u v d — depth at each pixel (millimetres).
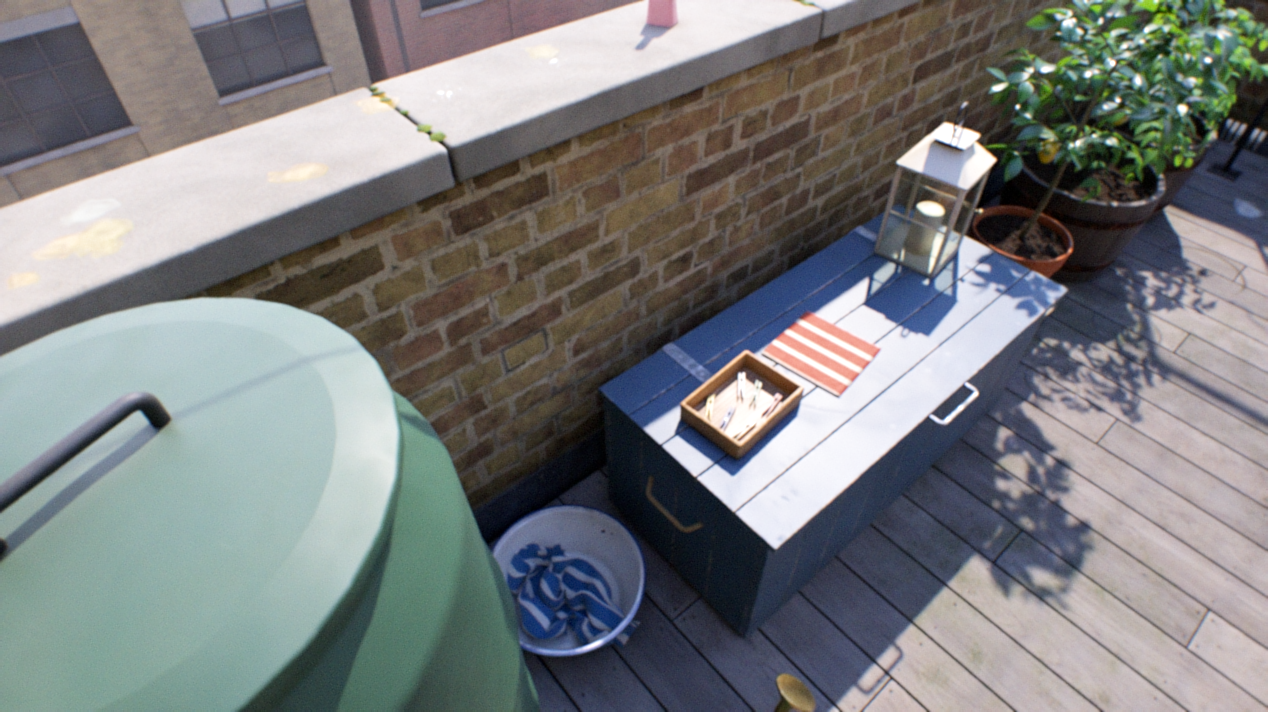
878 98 1922
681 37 1391
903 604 1699
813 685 1580
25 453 475
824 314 1712
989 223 2263
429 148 1086
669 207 1586
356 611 457
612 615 1618
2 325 814
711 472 1387
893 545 1812
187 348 553
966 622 1664
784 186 1849
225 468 468
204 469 467
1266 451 2005
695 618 1681
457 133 1119
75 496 448
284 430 493
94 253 906
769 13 1482
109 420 455
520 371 1554
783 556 1407
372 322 1220
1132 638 1627
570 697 1560
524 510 1867
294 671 397
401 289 1223
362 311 1191
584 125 1241
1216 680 1553
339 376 536
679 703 1544
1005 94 1949
